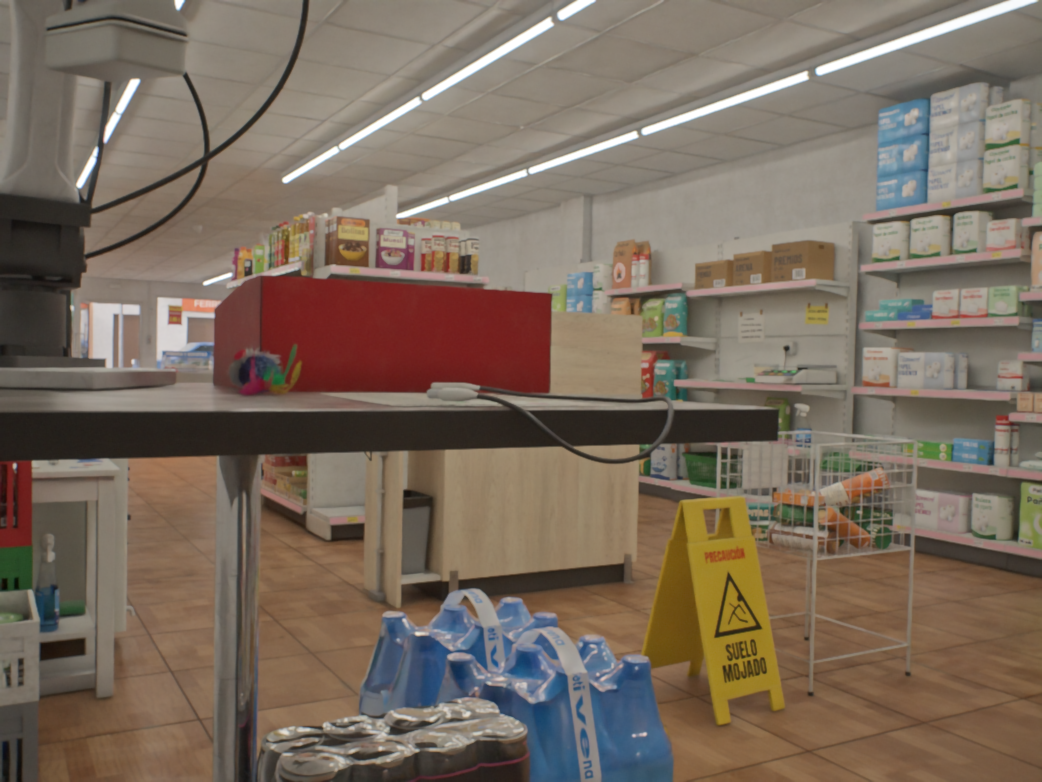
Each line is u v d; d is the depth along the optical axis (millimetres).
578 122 6289
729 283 6696
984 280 5271
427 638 1158
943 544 5114
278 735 782
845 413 6116
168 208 10266
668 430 660
